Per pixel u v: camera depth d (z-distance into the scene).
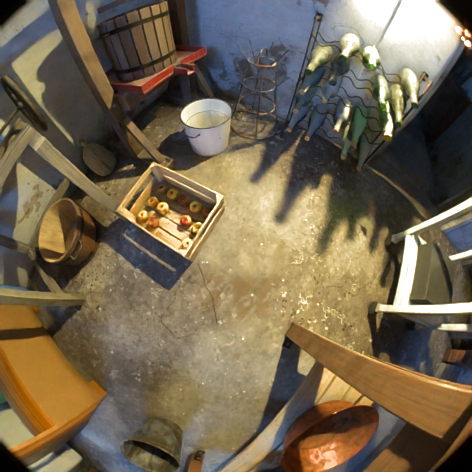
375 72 0.487
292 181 0.955
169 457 0.428
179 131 1.046
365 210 0.922
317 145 1.034
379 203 0.937
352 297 0.794
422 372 0.617
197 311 0.780
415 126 1.241
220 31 0.649
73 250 0.654
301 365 0.709
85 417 0.448
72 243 0.636
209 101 0.848
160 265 0.830
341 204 0.927
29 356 0.399
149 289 0.799
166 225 0.873
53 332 0.697
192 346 0.736
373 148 0.877
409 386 0.131
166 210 0.862
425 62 0.247
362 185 0.965
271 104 1.034
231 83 1.008
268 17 0.484
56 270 0.802
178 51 0.658
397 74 0.414
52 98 0.469
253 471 0.347
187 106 0.821
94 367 0.668
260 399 0.662
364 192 0.953
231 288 0.809
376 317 0.760
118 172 0.969
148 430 0.471
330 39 0.467
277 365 0.712
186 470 0.389
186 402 0.650
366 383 0.219
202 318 0.772
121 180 0.952
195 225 0.830
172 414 0.623
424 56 0.225
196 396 0.663
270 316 0.777
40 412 0.217
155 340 0.737
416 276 0.583
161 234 0.861
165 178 0.900
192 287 0.807
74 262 0.721
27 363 0.355
